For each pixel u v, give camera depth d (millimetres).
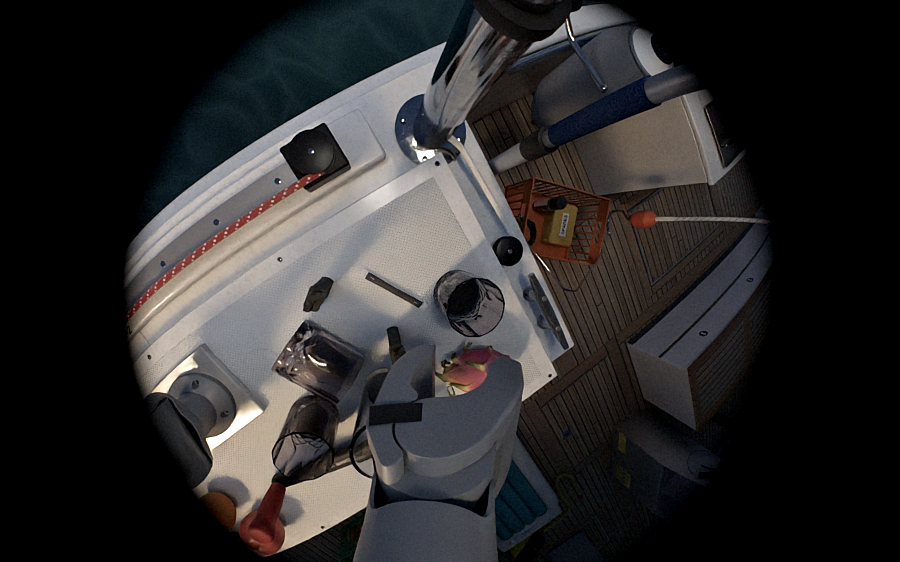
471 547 100
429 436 137
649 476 1556
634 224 830
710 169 859
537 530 1838
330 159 343
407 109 423
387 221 412
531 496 1645
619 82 509
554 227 1329
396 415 148
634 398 1845
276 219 387
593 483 1921
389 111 424
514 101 1256
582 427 1759
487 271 469
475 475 131
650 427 1736
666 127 913
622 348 1717
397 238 421
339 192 429
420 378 204
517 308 497
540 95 719
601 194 1413
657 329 1661
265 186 356
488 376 187
